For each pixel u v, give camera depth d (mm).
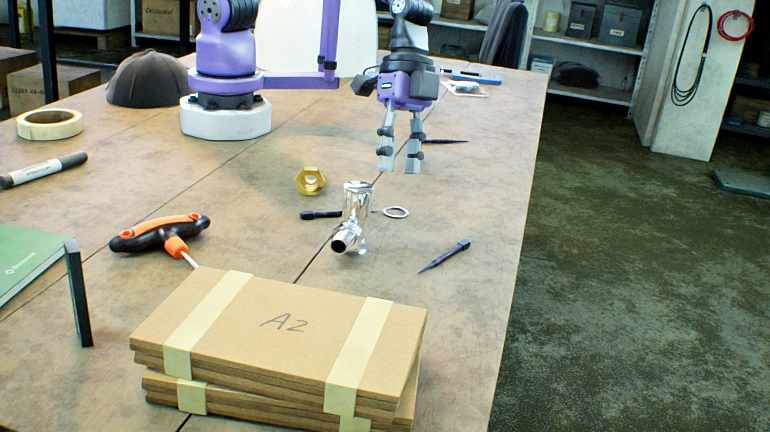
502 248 793
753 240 2818
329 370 465
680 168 3649
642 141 3979
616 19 4395
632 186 3295
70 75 3428
